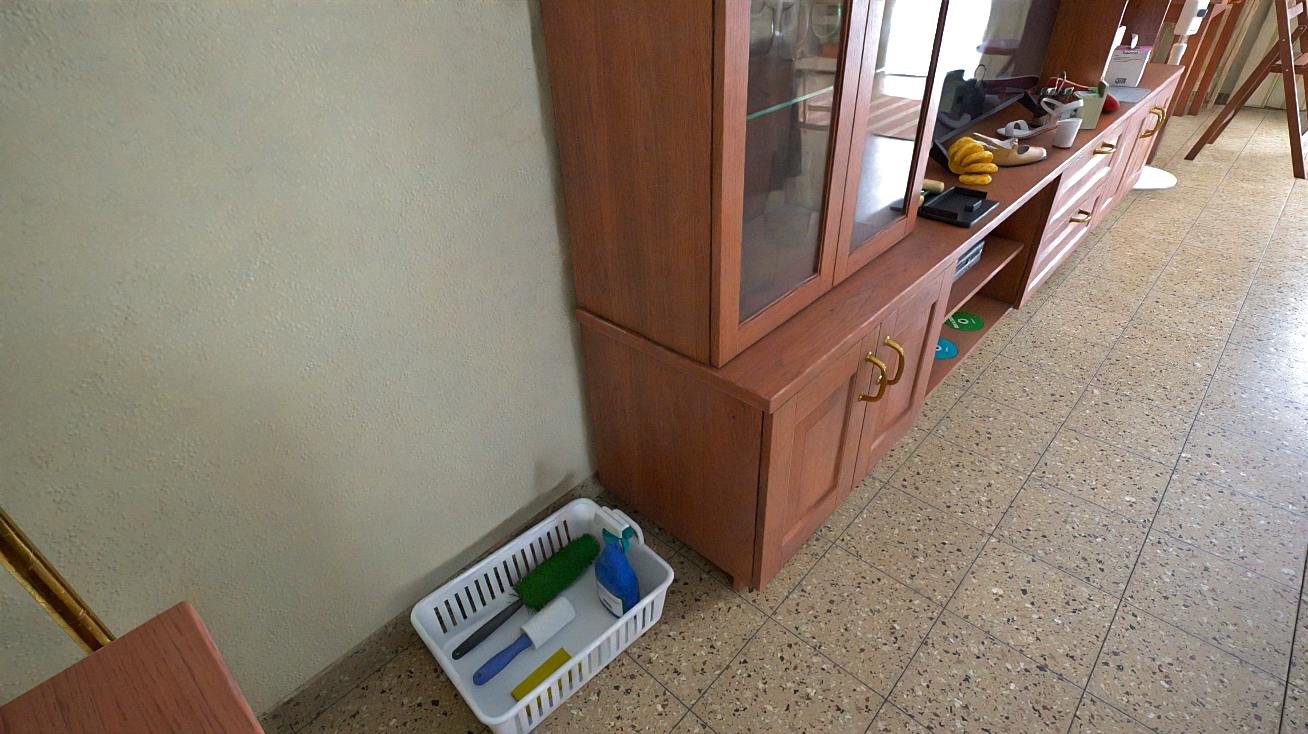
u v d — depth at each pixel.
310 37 0.811
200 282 0.820
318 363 0.970
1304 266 2.424
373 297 0.995
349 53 0.849
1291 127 3.097
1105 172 2.347
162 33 0.709
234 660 1.049
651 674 1.223
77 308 0.741
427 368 1.115
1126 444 1.683
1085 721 1.123
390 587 1.234
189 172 0.771
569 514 1.420
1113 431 1.726
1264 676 1.177
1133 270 2.460
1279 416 1.748
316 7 0.804
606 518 1.189
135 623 0.915
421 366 1.104
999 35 1.870
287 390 0.950
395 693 1.216
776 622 1.301
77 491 0.806
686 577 1.399
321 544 1.088
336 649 1.193
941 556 1.417
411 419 1.129
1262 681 1.170
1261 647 1.221
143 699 0.348
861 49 1.026
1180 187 3.127
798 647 1.255
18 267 0.694
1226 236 2.663
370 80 0.880
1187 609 1.290
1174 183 3.135
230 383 0.889
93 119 0.694
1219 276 2.392
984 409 1.823
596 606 1.347
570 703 1.185
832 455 1.301
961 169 1.778
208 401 0.877
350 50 0.849
